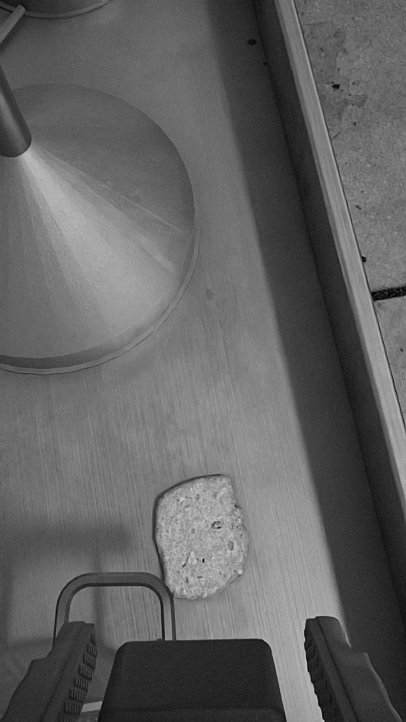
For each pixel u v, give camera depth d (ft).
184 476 1.444
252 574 1.395
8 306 1.389
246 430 1.467
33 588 1.391
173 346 1.514
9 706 0.694
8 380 1.497
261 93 1.668
